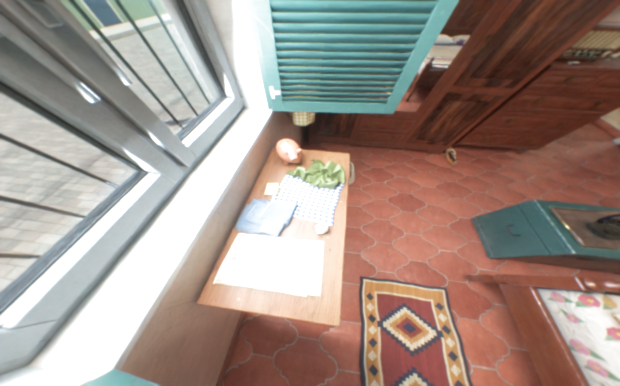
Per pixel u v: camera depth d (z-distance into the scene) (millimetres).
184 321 516
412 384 906
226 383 912
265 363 958
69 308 342
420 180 1789
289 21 537
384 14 505
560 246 942
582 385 657
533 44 1038
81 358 309
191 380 619
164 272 396
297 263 600
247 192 795
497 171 1873
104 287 377
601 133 2303
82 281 337
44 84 250
